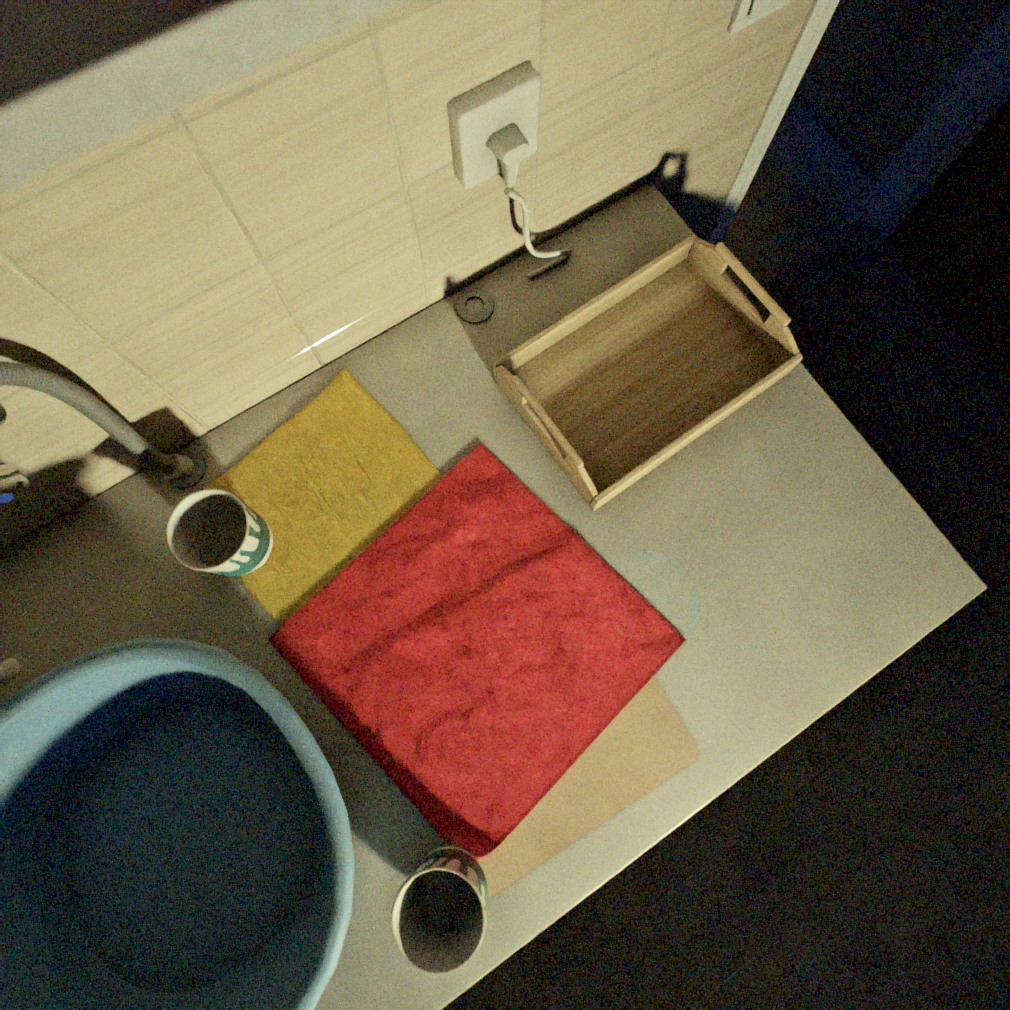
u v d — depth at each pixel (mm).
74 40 185
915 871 1454
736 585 710
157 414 673
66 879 622
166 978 602
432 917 603
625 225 830
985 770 1512
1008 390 1768
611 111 688
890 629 700
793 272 1852
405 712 665
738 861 1454
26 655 680
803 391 773
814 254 1869
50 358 536
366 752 660
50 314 502
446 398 763
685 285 801
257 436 748
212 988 598
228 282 579
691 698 679
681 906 1428
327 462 740
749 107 842
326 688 673
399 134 551
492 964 613
